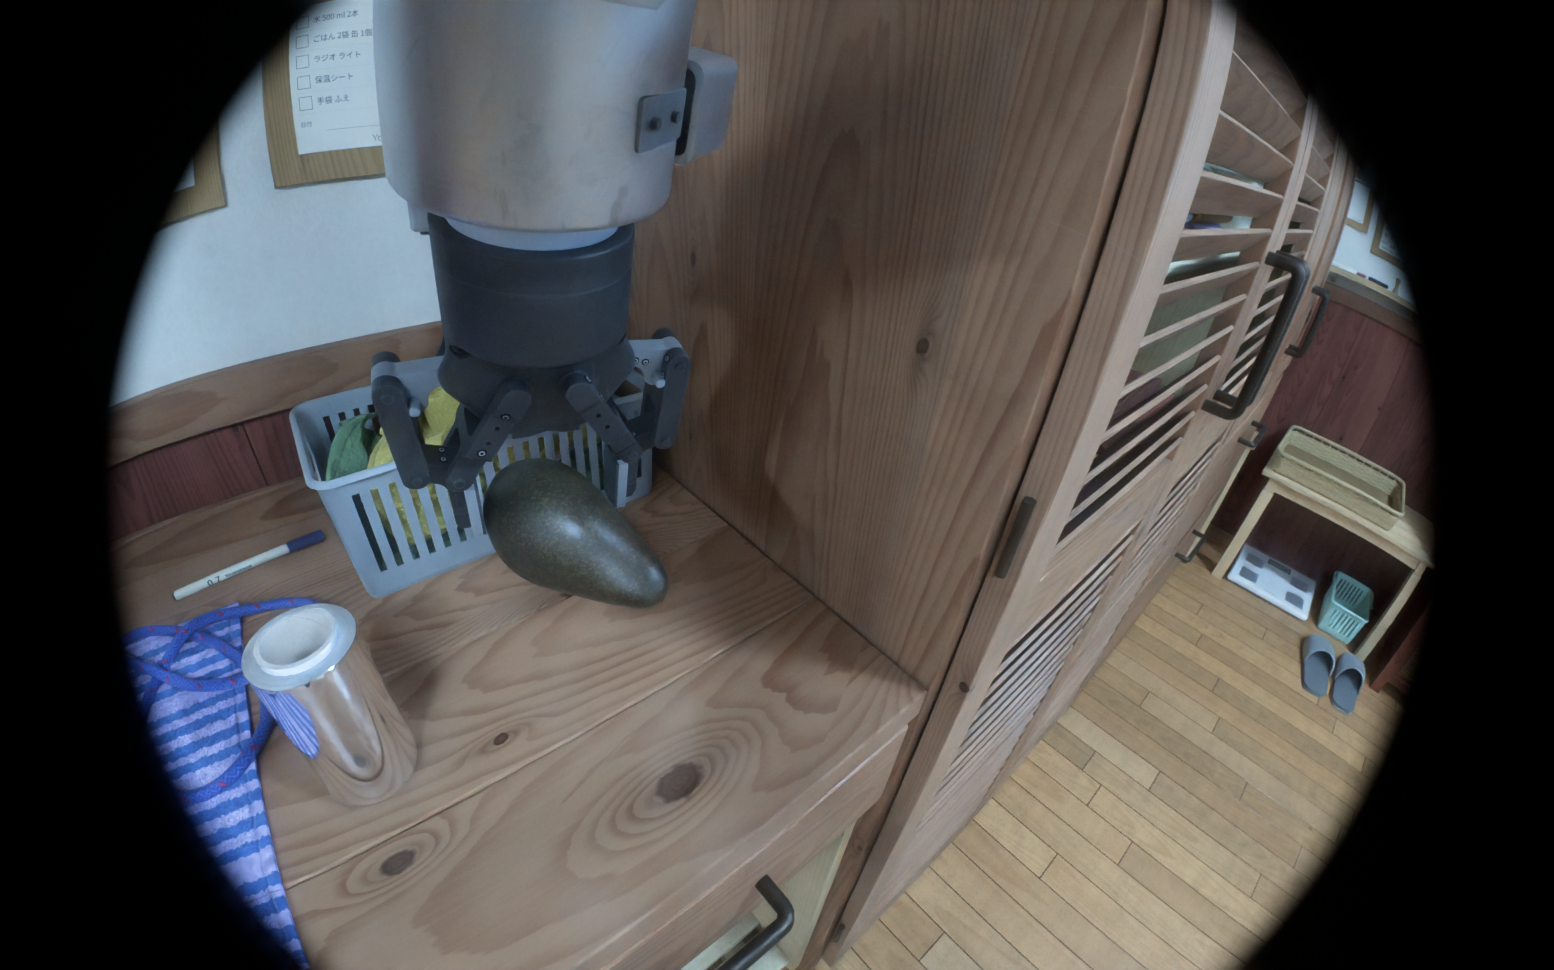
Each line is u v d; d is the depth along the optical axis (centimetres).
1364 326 157.6
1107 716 140.3
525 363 21.1
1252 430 146.6
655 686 43.7
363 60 41.8
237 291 44.3
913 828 61.5
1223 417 56.9
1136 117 24.1
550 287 19.3
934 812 66.9
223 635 42.0
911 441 39.1
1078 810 119.2
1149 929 97.8
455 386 23.0
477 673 43.1
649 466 61.7
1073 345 30.0
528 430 26.4
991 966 93.4
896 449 40.3
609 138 15.8
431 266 54.8
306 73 39.2
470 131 14.4
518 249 18.6
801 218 40.1
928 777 51.4
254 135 39.4
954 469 37.1
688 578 53.7
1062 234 27.4
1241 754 131.2
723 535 59.3
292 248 45.9
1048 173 26.8
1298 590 182.2
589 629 47.8
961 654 43.5
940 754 49.2
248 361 47.3
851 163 35.4
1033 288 29.5
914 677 46.6
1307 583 185.8
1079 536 47.7
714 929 40.1
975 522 37.2
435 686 41.7
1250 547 201.6
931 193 32.0
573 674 43.9
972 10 26.4
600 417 27.0
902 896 103.5
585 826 34.5
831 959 84.5
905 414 38.7
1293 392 182.0
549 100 14.2
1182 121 22.5
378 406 21.9
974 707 48.8
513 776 36.7
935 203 32.0
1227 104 28.9
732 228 45.9
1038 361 30.6
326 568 50.4
